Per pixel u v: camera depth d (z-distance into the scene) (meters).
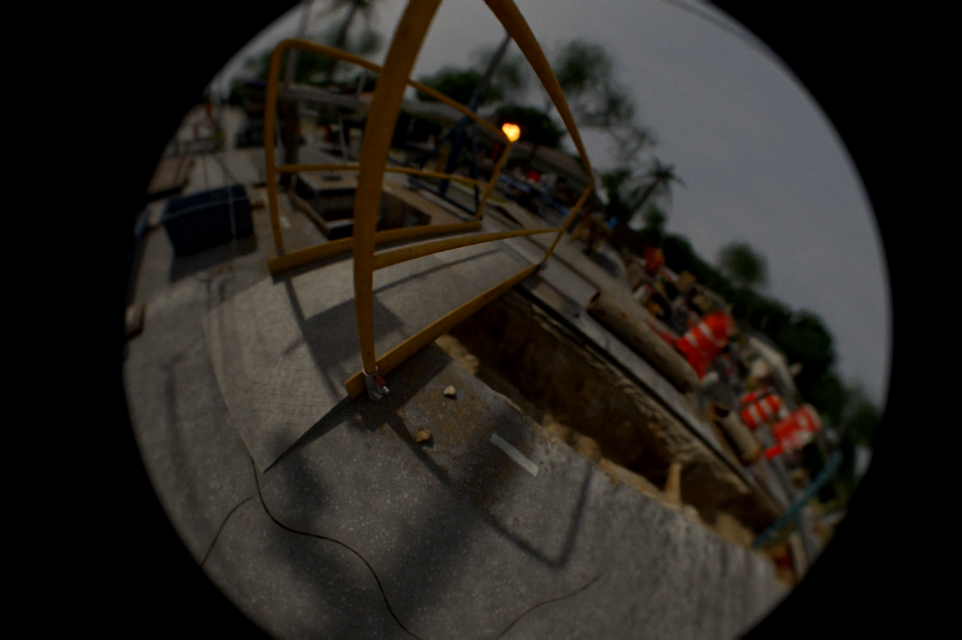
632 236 10.762
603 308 2.024
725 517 2.109
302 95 0.340
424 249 0.462
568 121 0.508
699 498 1.912
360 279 0.346
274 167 0.445
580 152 0.802
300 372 0.573
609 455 2.243
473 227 2.217
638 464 2.074
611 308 2.004
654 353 1.982
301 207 1.215
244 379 0.442
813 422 3.127
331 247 0.961
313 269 0.877
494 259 1.906
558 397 2.220
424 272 1.299
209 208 0.456
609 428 2.114
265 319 0.595
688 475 1.876
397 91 0.152
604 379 1.908
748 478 1.510
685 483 1.926
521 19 0.138
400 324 0.939
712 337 2.664
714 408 2.133
